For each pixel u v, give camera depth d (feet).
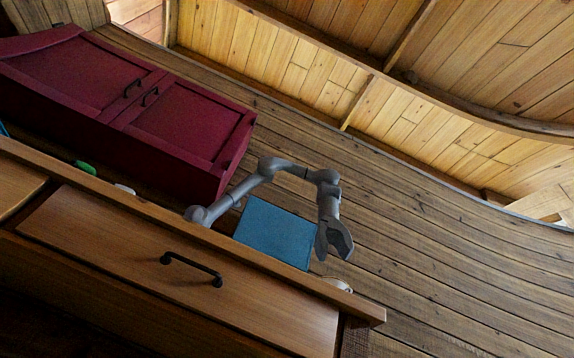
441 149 9.075
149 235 2.141
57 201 2.076
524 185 9.240
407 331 4.155
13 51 3.815
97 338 2.997
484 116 7.628
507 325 4.771
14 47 3.857
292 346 1.998
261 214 4.139
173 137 3.867
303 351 2.001
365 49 7.772
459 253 5.453
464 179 9.553
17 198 2.003
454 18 7.022
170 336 2.398
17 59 3.797
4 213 1.926
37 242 2.060
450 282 4.950
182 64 6.208
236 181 4.789
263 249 3.787
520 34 7.105
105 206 2.166
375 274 4.571
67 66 4.023
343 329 2.237
